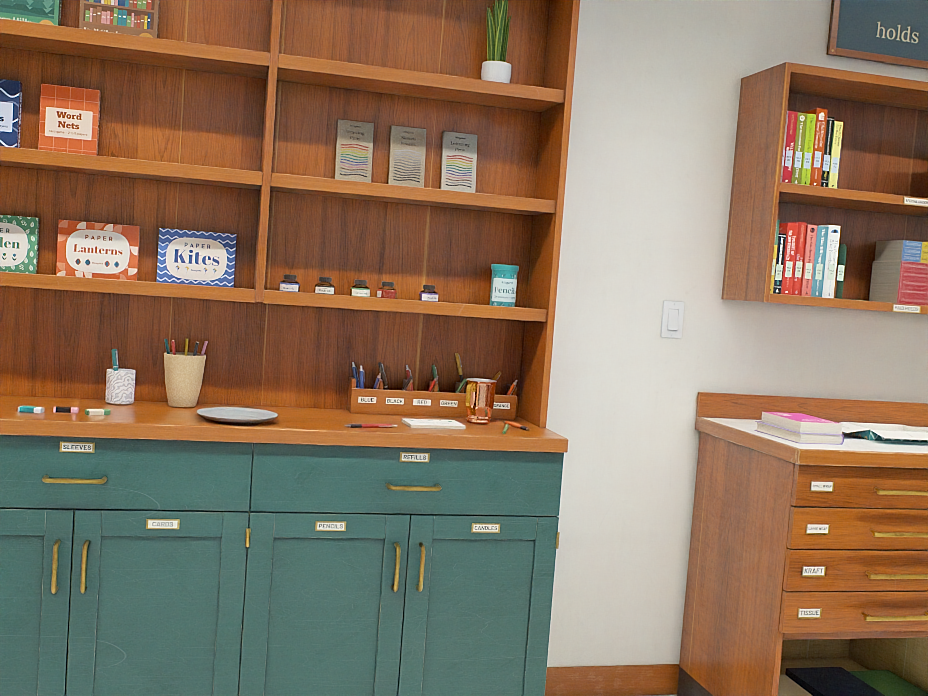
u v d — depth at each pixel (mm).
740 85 3043
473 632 2560
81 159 2399
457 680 2560
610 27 2927
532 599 2584
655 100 2980
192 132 2642
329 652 2472
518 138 2859
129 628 2350
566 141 2678
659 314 3039
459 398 2803
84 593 2312
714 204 3054
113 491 2309
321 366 2775
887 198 2912
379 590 2490
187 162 2645
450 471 2503
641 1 2944
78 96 2525
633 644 3109
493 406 2717
